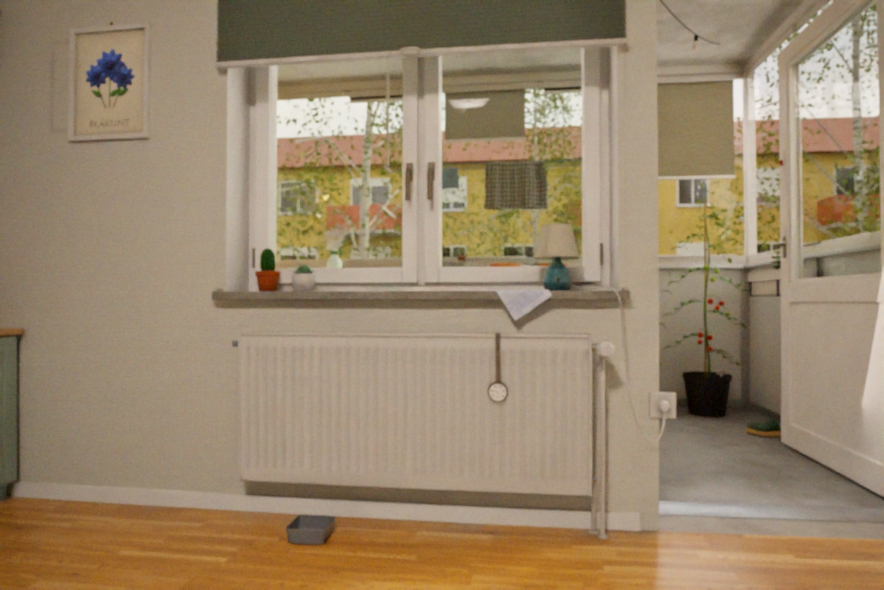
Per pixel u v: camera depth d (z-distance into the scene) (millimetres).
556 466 1855
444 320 2012
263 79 2275
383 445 1935
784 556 1707
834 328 2550
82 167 2205
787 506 2104
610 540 1836
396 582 1563
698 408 3807
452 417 1906
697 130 4220
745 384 4136
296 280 2096
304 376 1968
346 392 1954
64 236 2212
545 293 1914
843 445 2474
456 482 1898
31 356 2226
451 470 1904
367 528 1938
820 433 2667
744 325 3860
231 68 2159
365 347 1943
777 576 1583
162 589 1515
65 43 2221
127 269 2175
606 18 1910
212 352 2126
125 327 2174
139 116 2170
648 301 1922
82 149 2206
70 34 2200
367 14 2017
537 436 1863
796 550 1747
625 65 1940
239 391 1999
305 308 2080
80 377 2197
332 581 1567
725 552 1740
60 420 2207
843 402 2476
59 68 2224
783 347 3025
